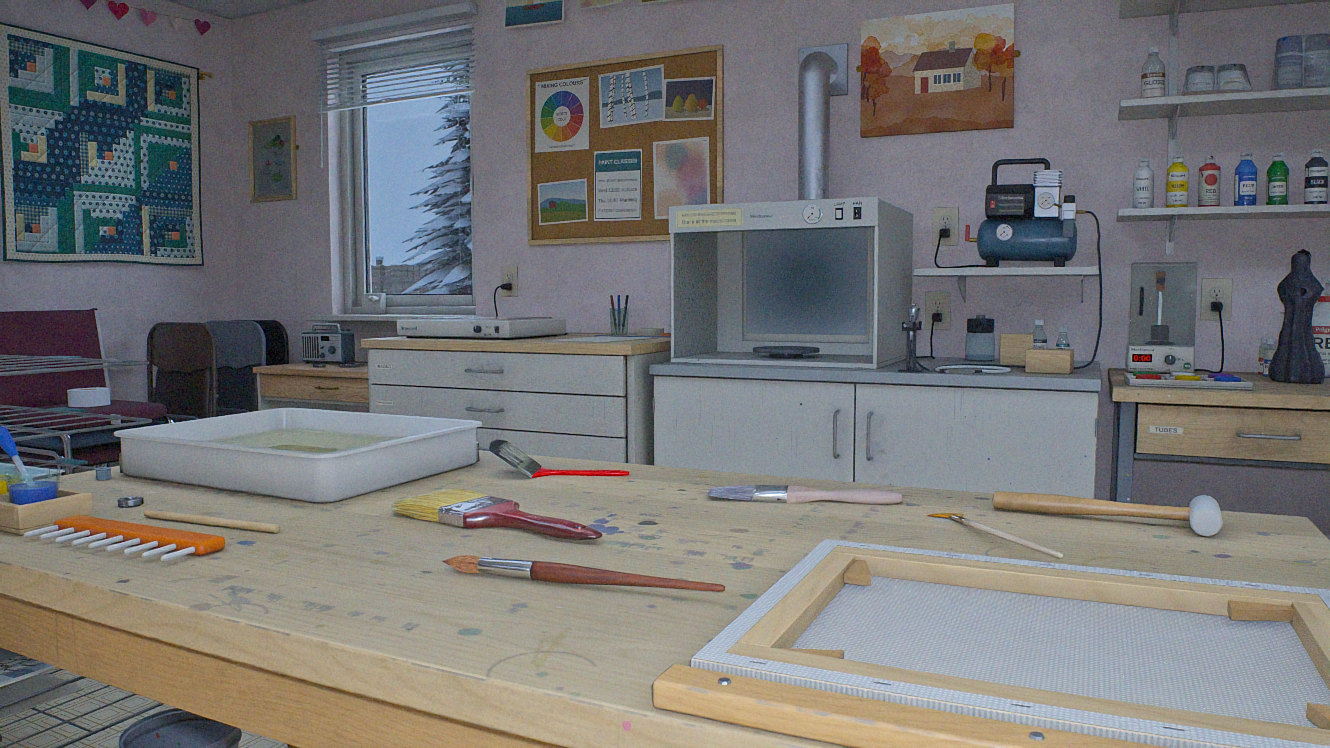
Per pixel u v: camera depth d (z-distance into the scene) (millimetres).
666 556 839
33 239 3413
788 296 2926
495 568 773
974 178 2848
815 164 2901
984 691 499
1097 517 969
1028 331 2814
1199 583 677
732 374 2549
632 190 3349
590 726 538
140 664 806
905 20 2880
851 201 2451
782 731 492
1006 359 2580
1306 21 2425
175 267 4008
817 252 2874
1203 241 2585
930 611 678
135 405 3264
